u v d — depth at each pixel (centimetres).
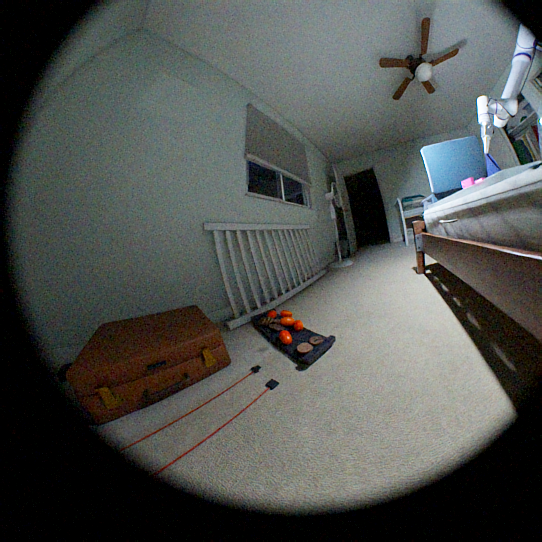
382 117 197.0
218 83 91.0
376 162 316.7
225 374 26.2
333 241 255.7
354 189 658.3
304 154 216.7
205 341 29.3
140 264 38.6
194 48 53.1
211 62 76.6
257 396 19.2
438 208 54.4
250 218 109.5
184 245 62.3
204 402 12.9
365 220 947.8
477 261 19.3
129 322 21.5
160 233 51.4
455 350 14.6
